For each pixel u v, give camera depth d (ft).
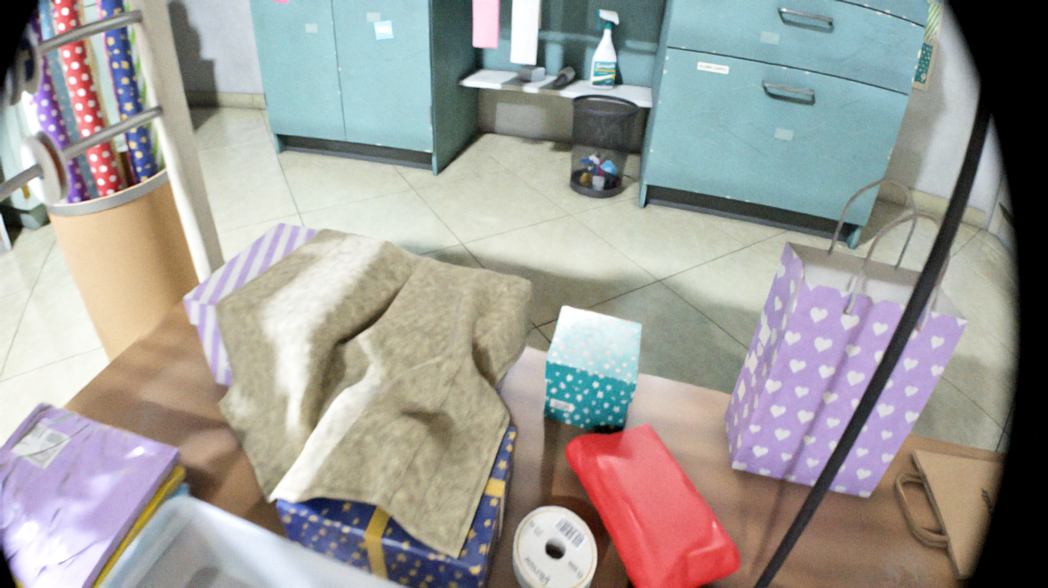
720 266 4.793
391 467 1.399
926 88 5.621
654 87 5.951
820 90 4.530
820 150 4.801
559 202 5.852
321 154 6.924
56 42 1.597
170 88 2.197
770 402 1.640
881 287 1.565
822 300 1.410
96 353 3.503
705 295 4.375
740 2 4.394
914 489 1.721
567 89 6.369
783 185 5.099
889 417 1.522
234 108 9.002
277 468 1.704
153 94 2.188
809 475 1.738
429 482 1.427
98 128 2.230
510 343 1.843
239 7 8.041
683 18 4.627
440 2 5.571
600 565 1.527
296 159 6.779
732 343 3.847
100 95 2.405
